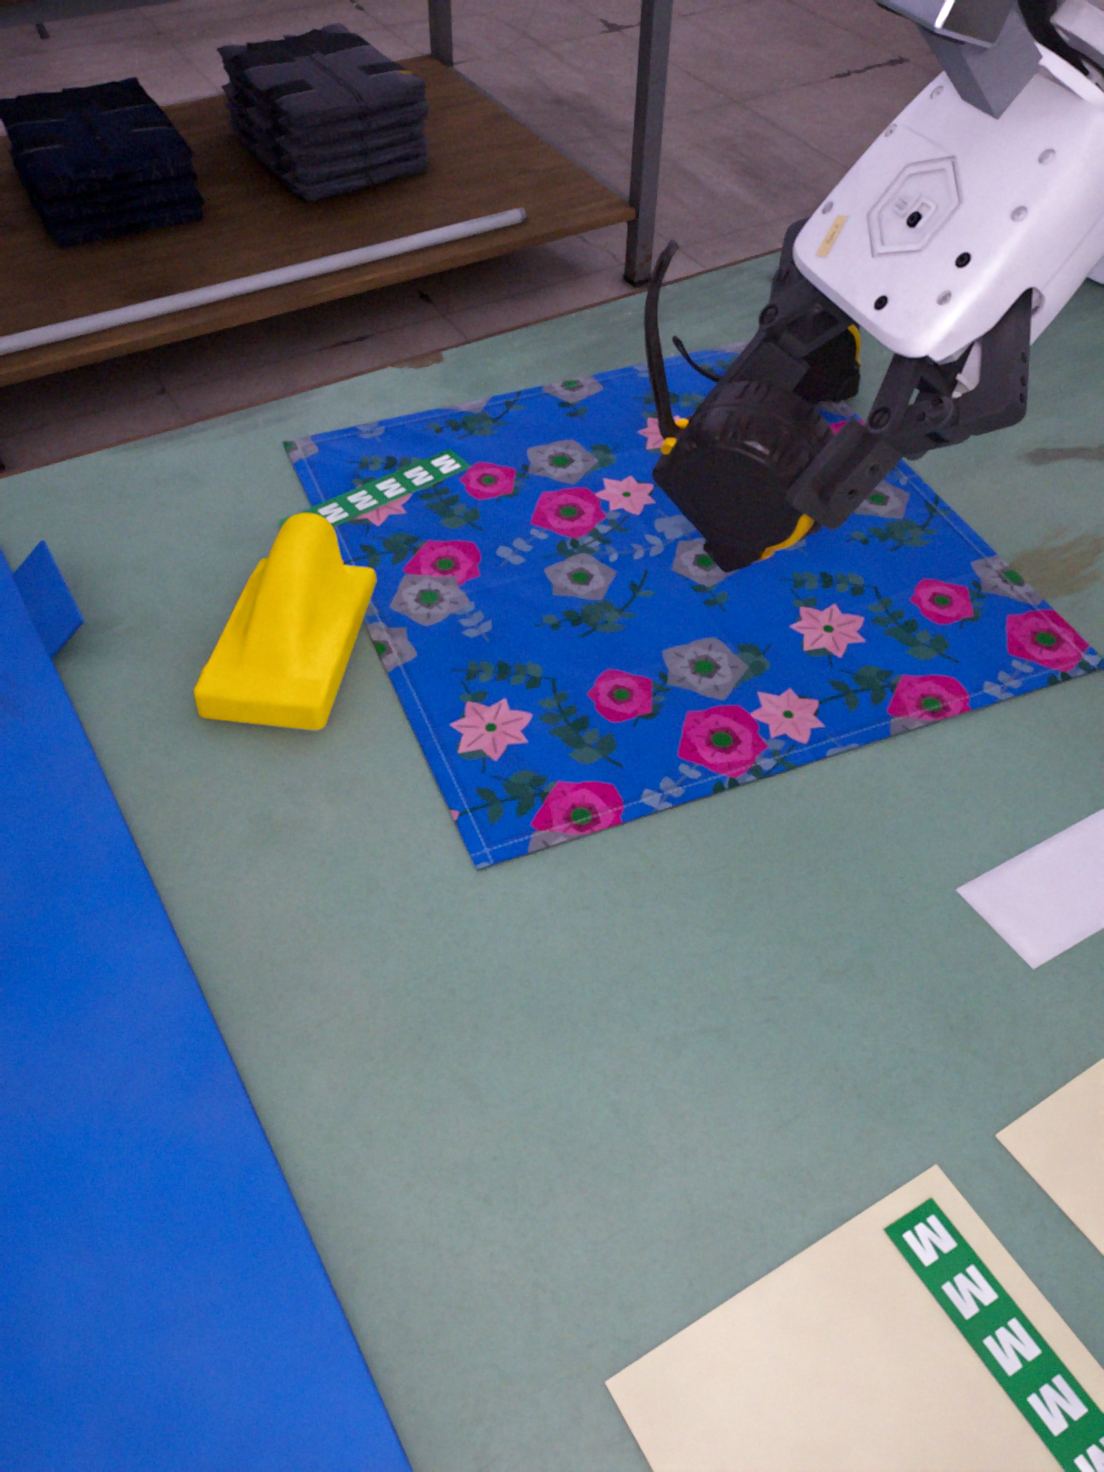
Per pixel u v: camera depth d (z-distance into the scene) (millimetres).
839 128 3010
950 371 478
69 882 577
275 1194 480
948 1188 490
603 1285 464
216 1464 420
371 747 643
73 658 684
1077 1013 544
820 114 3064
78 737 638
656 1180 491
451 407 852
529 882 587
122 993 539
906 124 478
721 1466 425
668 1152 499
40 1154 491
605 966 556
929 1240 476
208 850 597
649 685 674
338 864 593
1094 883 591
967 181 447
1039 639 703
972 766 640
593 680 676
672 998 546
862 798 624
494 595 722
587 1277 466
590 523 769
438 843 602
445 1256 471
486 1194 487
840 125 3022
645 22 2147
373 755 639
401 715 659
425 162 2446
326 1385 436
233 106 2517
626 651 692
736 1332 453
